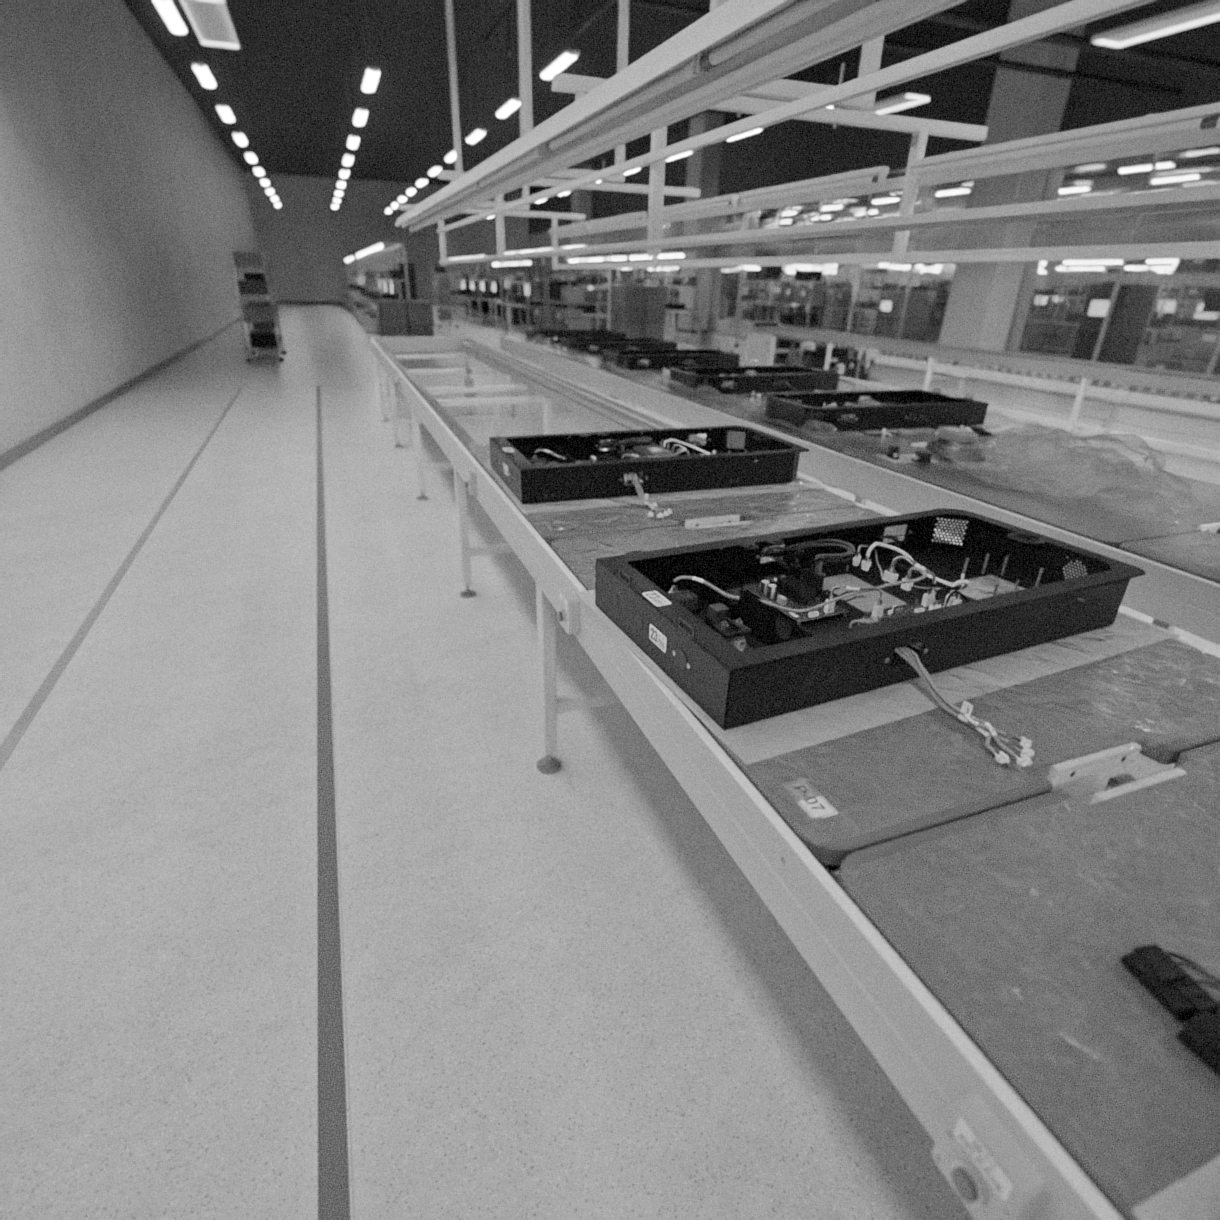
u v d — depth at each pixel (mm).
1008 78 10405
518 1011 1440
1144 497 2161
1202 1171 501
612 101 1753
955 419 3171
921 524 1641
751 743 955
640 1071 1336
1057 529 1871
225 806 1971
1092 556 1369
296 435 6478
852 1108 1284
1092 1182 504
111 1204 1128
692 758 1020
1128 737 993
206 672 2626
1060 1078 561
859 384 10739
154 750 2194
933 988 633
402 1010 1436
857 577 1502
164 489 4795
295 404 7998
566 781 2102
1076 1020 606
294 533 4045
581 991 1483
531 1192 1155
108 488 4787
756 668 954
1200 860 780
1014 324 11562
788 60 1291
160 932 1592
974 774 910
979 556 1619
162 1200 1134
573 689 2574
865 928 695
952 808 849
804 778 893
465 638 2918
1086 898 728
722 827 958
